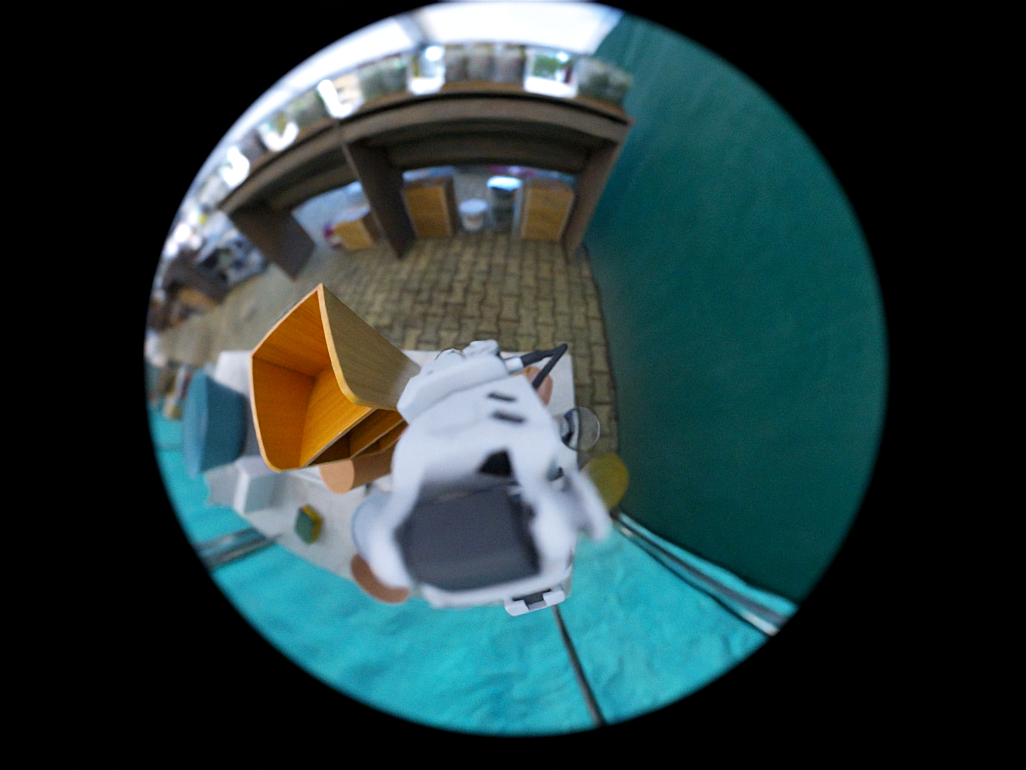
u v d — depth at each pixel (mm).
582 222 1206
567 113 463
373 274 1379
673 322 730
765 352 315
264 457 73
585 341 1368
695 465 551
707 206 422
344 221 1142
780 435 241
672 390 741
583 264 1617
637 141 620
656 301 847
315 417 140
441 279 1409
